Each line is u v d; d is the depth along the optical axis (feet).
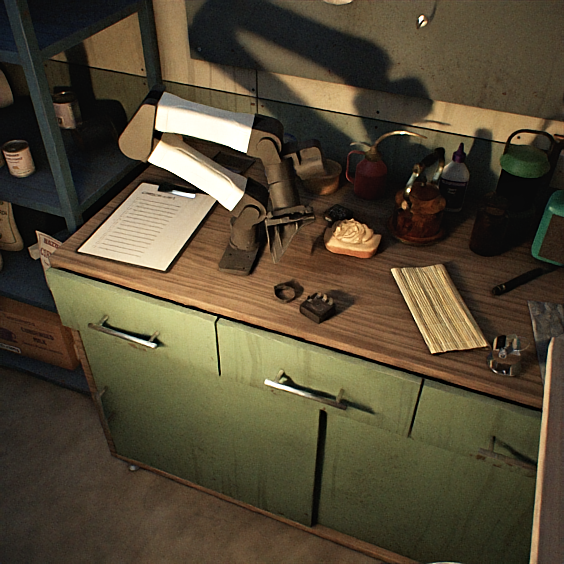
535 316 3.857
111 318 4.320
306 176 3.885
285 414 4.380
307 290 4.034
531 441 3.491
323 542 5.590
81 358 4.965
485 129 4.556
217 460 5.188
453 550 4.779
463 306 3.895
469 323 3.766
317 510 5.197
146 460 5.706
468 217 4.712
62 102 5.500
